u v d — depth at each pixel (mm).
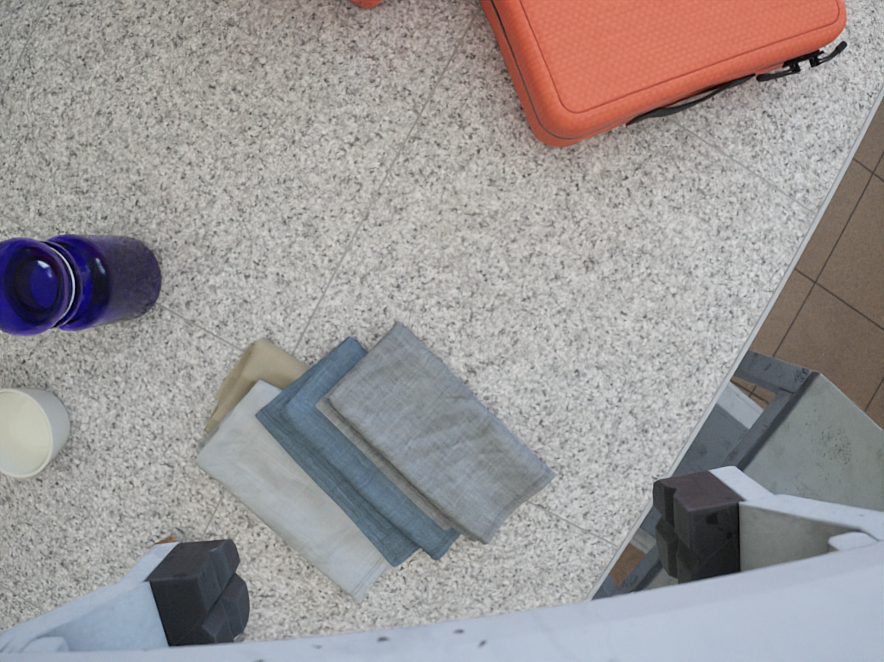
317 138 414
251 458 427
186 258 424
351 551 444
